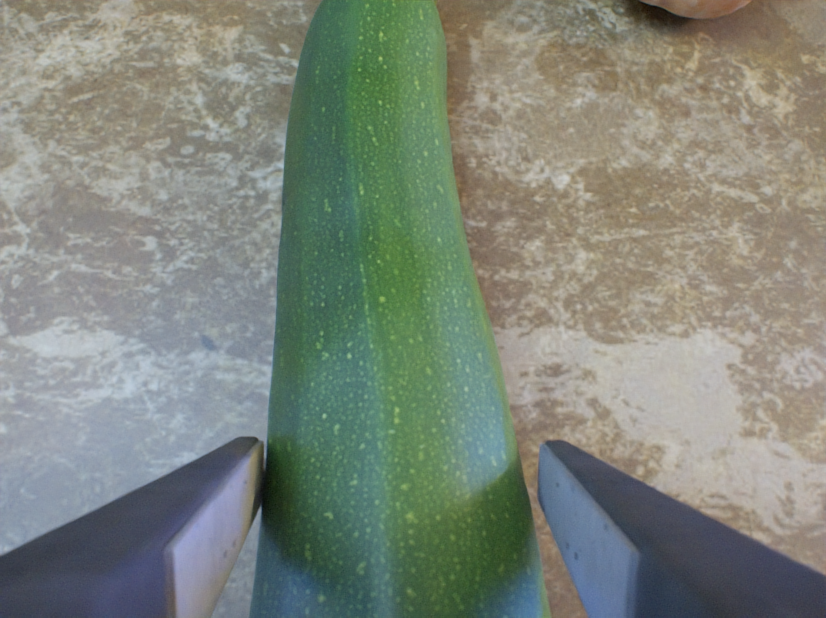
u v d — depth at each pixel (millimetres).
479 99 164
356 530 87
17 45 162
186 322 144
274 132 159
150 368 141
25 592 54
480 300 114
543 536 135
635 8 175
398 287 105
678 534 69
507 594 88
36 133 156
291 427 101
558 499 96
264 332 144
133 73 162
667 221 157
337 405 97
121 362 141
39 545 63
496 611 86
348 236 109
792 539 137
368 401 95
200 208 152
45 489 133
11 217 149
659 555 64
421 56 128
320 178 116
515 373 144
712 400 145
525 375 144
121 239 149
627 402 144
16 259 146
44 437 136
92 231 149
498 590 87
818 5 178
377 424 94
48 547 63
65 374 140
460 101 164
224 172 155
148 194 152
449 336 103
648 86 168
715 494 139
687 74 169
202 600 75
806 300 153
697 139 164
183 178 154
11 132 155
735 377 146
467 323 107
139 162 155
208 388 140
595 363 146
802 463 142
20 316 143
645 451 141
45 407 137
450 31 170
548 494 102
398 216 111
